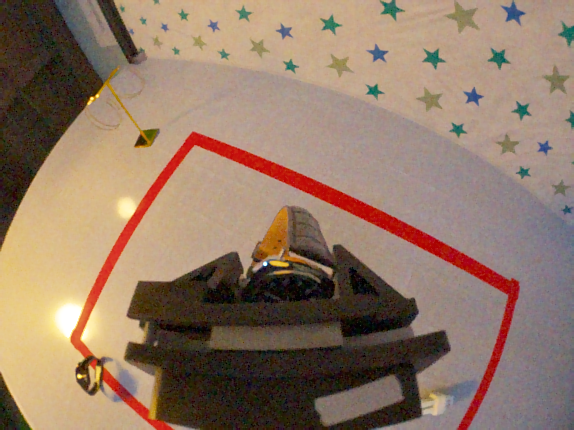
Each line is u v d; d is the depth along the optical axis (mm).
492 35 205
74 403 271
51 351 315
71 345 324
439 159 424
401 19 284
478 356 280
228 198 420
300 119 477
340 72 455
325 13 342
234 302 113
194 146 472
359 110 480
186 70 593
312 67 478
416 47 316
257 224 398
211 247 389
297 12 363
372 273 109
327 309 72
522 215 363
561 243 323
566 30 88
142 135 497
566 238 324
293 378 60
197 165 452
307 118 477
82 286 373
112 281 375
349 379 58
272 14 387
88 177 476
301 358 61
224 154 456
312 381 59
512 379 243
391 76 400
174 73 595
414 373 57
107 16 456
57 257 400
